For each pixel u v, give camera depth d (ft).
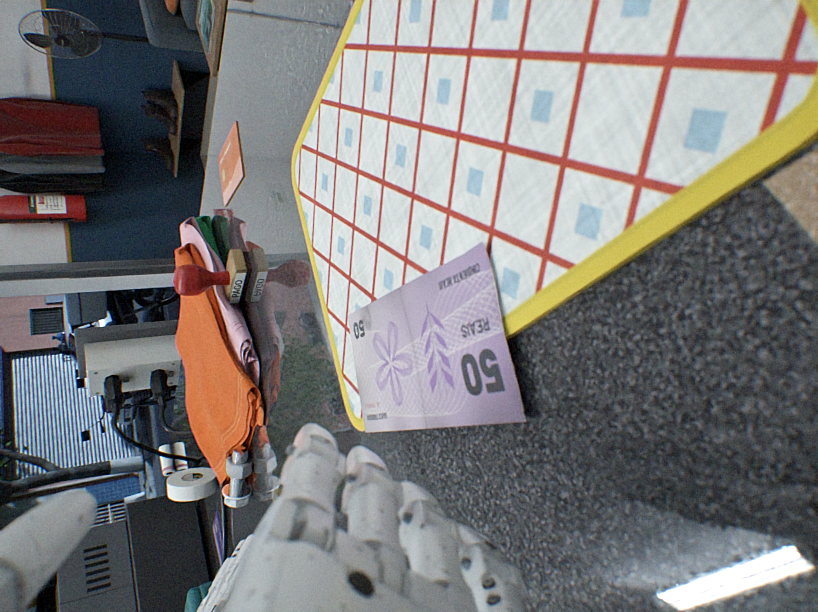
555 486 0.723
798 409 0.470
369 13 1.003
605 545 0.661
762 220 0.481
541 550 0.757
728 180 0.488
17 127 12.644
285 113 1.455
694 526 0.560
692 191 0.517
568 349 0.684
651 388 0.589
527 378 0.751
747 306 0.498
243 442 2.029
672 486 0.578
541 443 0.739
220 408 2.112
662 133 0.538
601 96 0.594
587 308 0.653
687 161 0.519
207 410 2.176
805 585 0.477
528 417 0.756
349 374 1.213
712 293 0.524
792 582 0.486
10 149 12.175
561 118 0.643
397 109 0.949
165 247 13.943
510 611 0.499
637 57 0.554
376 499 0.539
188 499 2.511
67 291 12.917
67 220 12.986
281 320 1.630
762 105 0.460
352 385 1.204
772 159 0.457
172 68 13.847
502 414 0.777
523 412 0.740
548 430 0.726
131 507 3.025
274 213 1.601
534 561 0.771
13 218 12.563
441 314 0.880
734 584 0.530
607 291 0.627
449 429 0.923
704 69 0.498
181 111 13.594
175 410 3.689
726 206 0.506
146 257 13.601
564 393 0.696
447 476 0.941
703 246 0.528
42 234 13.022
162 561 2.932
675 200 0.532
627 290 0.604
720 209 0.511
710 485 0.542
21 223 13.002
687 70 0.511
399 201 0.970
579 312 0.664
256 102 1.655
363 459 0.633
